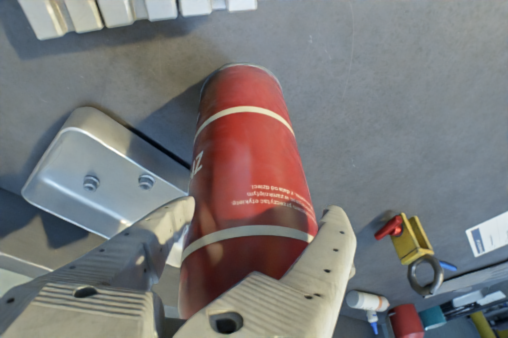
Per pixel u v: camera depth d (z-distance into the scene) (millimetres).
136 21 176
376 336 754
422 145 274
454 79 220
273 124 156
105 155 244
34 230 283
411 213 364
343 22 185
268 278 55
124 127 224
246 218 109
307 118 243
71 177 260
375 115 244
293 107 234
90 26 138
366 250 429
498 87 227
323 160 281
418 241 351
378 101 234
